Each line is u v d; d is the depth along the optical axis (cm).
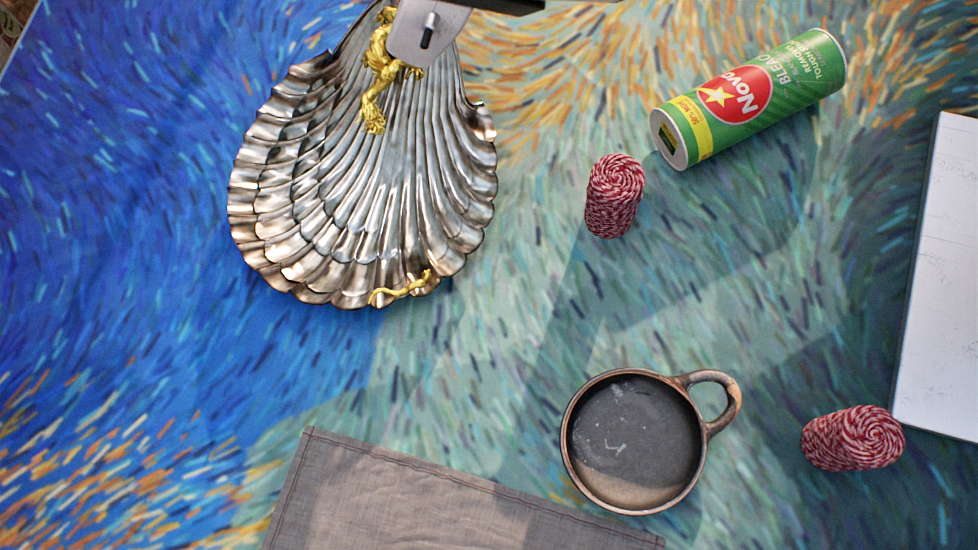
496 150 77.4
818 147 75.2
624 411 68.0
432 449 69.5
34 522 70.0
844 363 69.3
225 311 74.5
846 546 65.1
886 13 78.8
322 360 72.5
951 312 68.5
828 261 72.0
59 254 77.3
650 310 71.8
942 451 66.7
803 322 70.6
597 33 80.3
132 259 76.6
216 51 82.7
